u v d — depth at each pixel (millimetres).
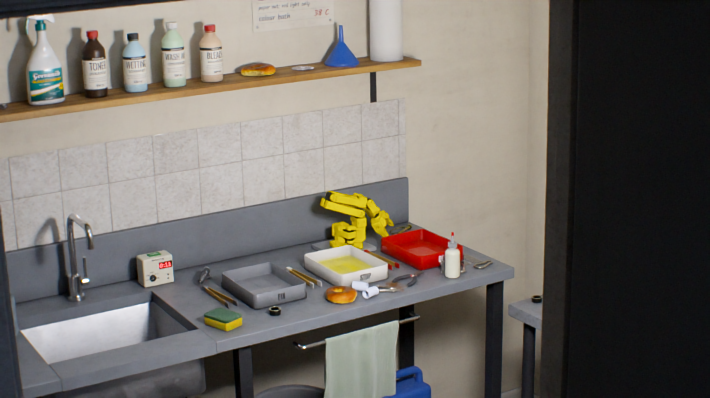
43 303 3363
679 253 1342
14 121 3263
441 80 4048
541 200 4312
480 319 4399
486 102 4178
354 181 3939
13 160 3281
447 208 4190
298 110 3765
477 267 3583
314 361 4024
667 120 1323
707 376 1333
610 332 1465
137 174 3504
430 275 3539
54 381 2841
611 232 1434
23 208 3330
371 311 3327
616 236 1428
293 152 3786
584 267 1487
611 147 1409
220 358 3815
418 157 4068
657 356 1399
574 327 1523
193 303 3348
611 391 1481
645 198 1375
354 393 3290
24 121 3279
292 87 3734
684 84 1292
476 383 4464
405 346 4126
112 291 3455
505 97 4221
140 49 3302
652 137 1348
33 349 3032
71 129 3363
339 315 3269
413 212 4111
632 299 1421
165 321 3392
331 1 3735
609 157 1415
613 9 1366
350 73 3628
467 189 4221
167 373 3123
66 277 3433
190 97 3548
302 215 3837
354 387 3285
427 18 3957
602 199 1438
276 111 3722
